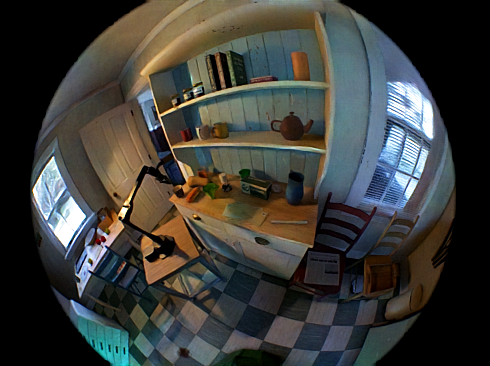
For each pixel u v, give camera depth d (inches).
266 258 37.39
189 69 24.55
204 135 31.56
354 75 12.01
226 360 15.91
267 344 26.45
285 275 41.75
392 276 17.85
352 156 23.61
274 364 15.69
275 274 45.33
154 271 27.96
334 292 24.99
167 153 104.30
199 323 35.06
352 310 26.25
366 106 14.86
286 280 45.81
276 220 27.65
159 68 19.78
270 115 26.92
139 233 74.12
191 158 45.41
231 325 34.43
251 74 21.63
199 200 37.90
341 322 24.50
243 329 32.76
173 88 29.65
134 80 32.11
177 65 23.14
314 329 26.79
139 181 25.95
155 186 76.99
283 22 8.17
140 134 59.53
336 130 22.29
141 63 24.85
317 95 19.13
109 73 19.65
